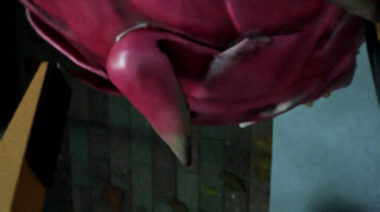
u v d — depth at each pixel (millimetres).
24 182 144
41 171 149
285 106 159
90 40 152
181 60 146
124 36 146
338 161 536
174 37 139
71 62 1733
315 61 153
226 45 143
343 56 158
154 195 1716
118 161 1739
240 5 137
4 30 1746
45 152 152
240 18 138
